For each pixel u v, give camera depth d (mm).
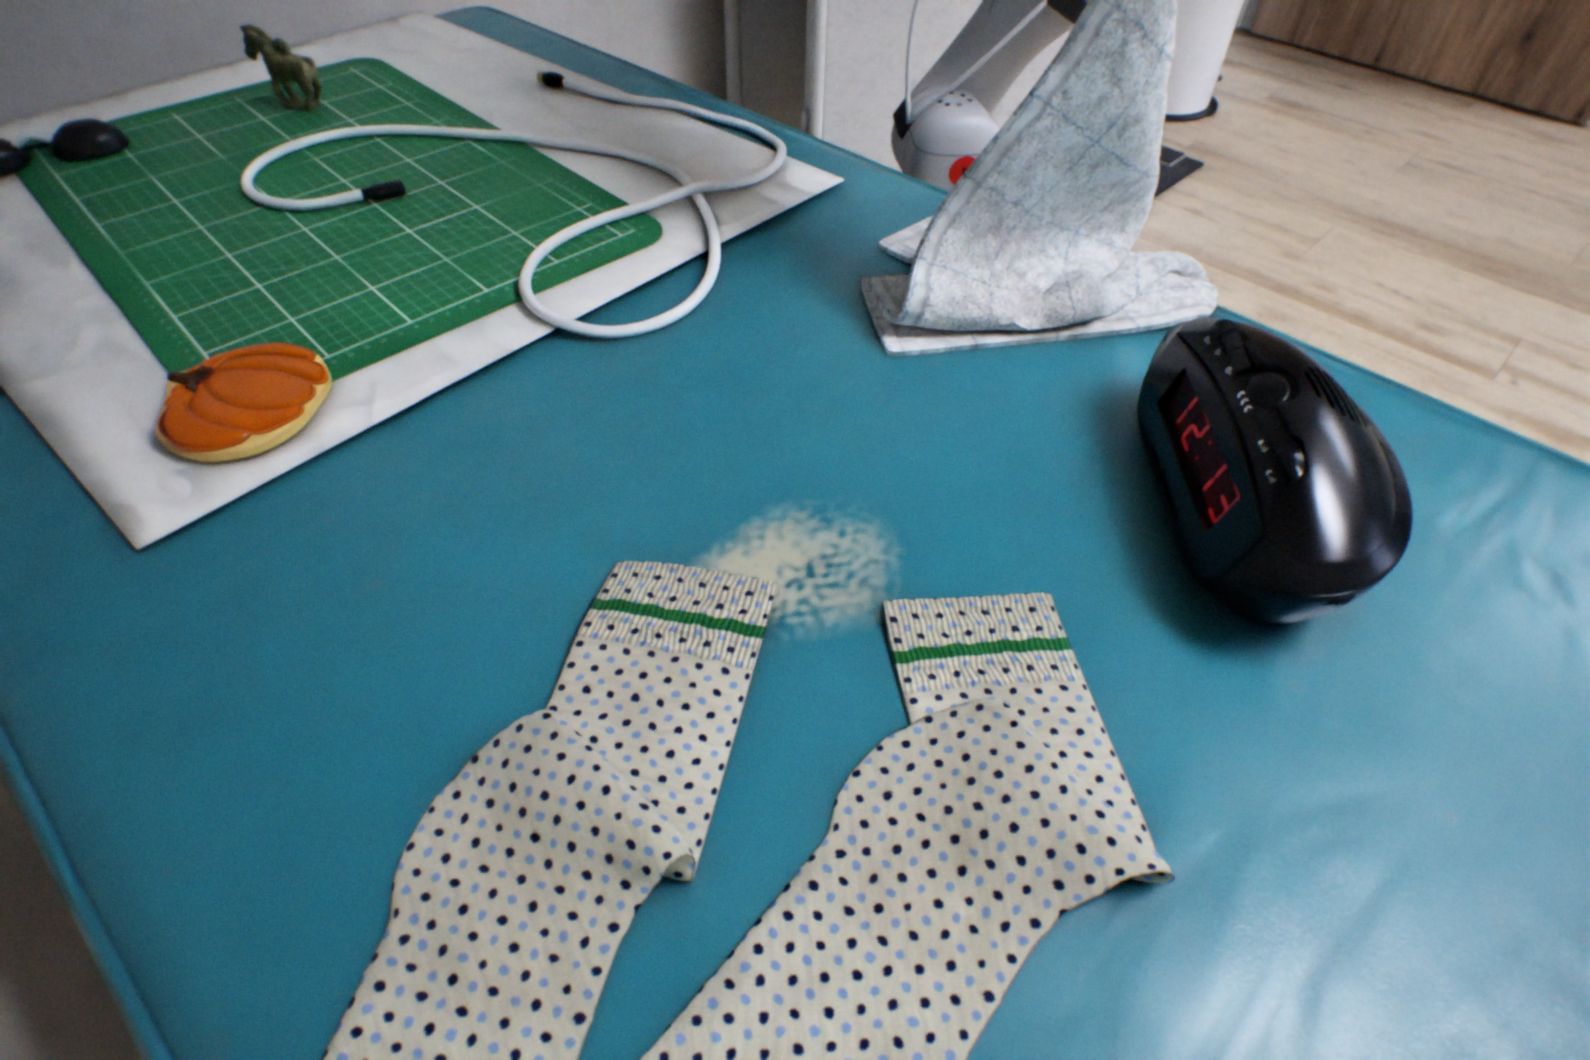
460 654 368
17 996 401
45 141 652
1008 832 305
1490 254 1910
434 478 440
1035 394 492
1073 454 458
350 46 833
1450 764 340
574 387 492
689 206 624
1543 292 1808
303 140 672
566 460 451
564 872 302
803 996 279
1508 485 448
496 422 471
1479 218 2022
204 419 446
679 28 1301
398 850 311
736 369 504
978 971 284
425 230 593
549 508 428
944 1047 269
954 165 799
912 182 674
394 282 549
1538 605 394
